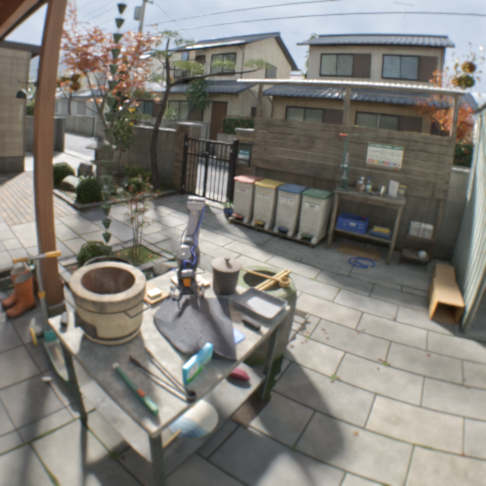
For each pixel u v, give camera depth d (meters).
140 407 0.642
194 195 5.519
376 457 0.859
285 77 18.992
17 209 3.702
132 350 0.879
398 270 2.969
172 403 0.676
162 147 6.270
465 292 2.005
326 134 3.957
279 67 18.120
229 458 0.925
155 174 5.821
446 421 0.963
